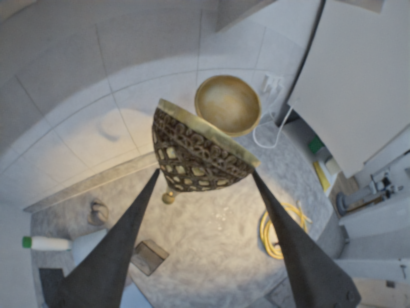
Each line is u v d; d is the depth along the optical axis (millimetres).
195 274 243
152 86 243
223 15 140
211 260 276
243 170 77
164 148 76
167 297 176
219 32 184
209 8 134
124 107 243
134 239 52
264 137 568
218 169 71
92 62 121
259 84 389
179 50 201
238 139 545
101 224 283
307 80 367
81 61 103
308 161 571
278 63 330
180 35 172
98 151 282
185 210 366
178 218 349
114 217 313
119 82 191
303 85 400
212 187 85
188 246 299
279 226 56
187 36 179
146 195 80
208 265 265
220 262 272
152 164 443
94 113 202
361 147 208
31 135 88
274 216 64
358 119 198
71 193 292
